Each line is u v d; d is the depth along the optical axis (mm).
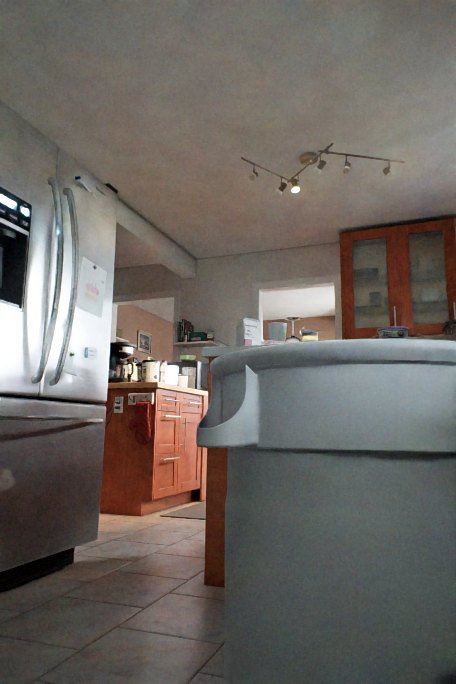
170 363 4468
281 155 3373
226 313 5186
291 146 3267
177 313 5372
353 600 662
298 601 693
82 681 1190
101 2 2212
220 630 1490
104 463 3580
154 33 2371
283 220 4396
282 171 3577
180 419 3868
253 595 749
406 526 669
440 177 3649
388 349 682
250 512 776
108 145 3286
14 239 1921
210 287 5306
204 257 5351
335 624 665
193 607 1678
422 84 2694
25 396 1930
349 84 2693
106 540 2675
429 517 676
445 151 3318
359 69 2585
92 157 3432
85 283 2251
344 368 704
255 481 779
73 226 2088
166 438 3652
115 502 3494
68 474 2078
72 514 2090
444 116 2959
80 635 1449
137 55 2507
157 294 5505
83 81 2698
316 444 702
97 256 2351
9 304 1830
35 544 1887
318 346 704
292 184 3495
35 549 1886
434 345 684
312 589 685
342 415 695
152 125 3065
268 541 737
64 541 2037
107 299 2409
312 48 2449
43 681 1194
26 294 1906
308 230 4607
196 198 4003
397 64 2551
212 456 1988
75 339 2165
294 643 688
